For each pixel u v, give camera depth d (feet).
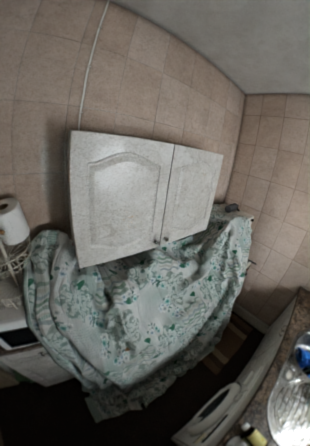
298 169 3.742
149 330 2.120
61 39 1.351
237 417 0.857
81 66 1.727
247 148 4.994
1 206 1.358
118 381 1.475
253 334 4.308
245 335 4.289
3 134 1.351
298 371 1.288
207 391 2.394
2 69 1.017
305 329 2.133
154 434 1.168
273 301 4.225
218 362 3.315
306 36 1.398
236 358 3.419
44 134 1.761
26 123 1.533
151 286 2.568
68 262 1.835
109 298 2.089
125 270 2.501
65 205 2.296
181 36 2.420
